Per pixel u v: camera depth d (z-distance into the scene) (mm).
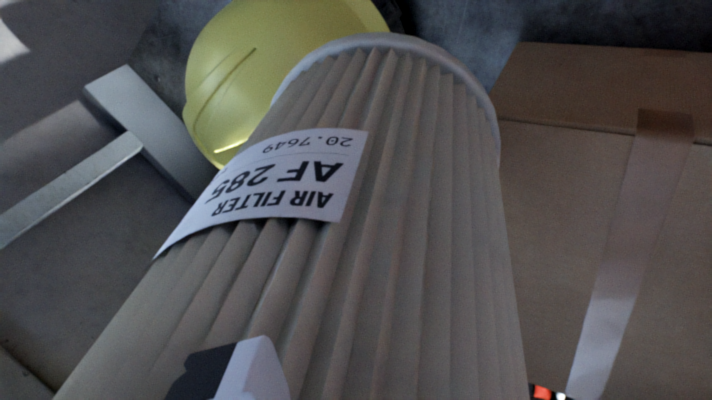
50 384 570
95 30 793
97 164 641
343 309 122
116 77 717
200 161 747
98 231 671
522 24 454
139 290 159
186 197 723
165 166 708
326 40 435
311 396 104
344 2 457
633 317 400
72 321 610
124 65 733
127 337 128
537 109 355
